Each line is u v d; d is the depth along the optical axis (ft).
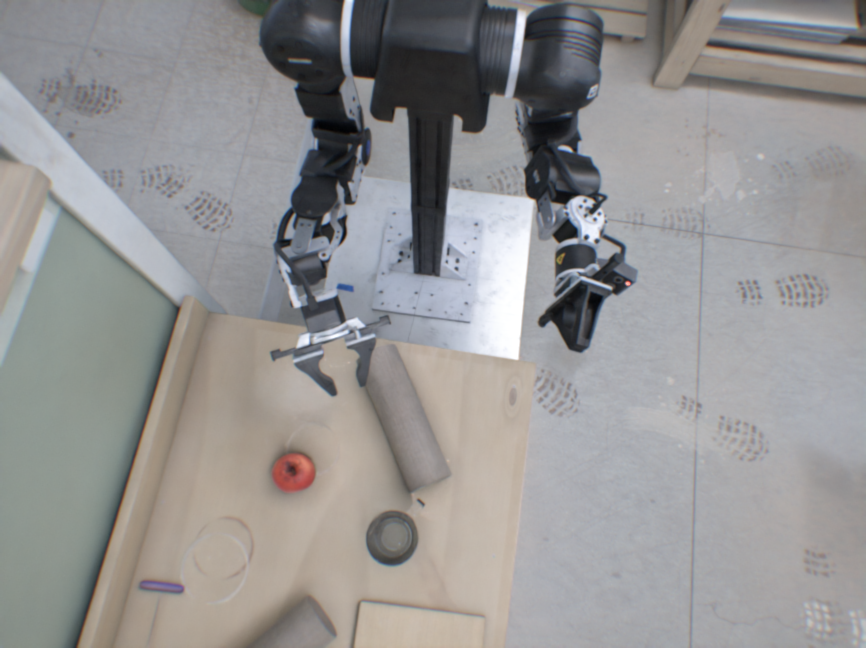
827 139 6.989
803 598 5.583
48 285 2.488
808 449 5.971
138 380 3.328
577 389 6.080
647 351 6.213
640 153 6.878
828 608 5.565
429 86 2.504
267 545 3.433
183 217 6.504
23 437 2.485
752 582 5.609
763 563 5.659
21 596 2.642
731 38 6.604
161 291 3.391
